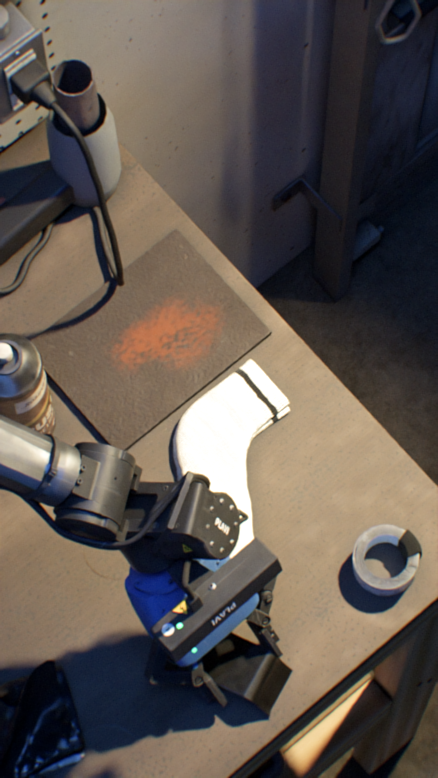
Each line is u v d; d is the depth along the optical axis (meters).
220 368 2.139
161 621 1.827
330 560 2.079
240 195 2.838
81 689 2.037
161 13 2.251
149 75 2.349
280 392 2.121
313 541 2.086
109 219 2.019
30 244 2.196
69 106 2.017
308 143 2.868
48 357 2.144
